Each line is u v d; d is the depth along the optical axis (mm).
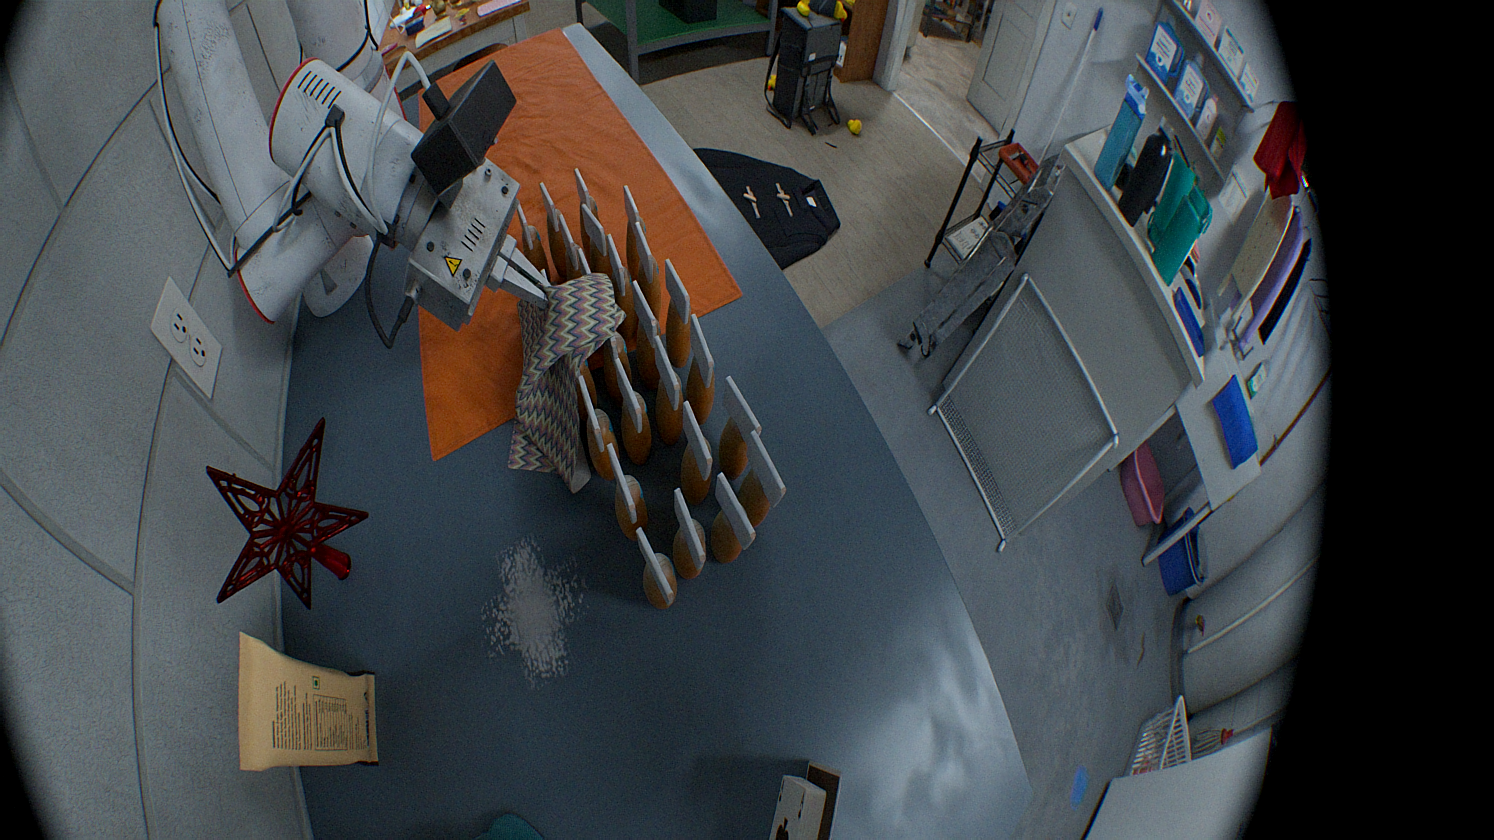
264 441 387
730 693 305
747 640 323
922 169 1943
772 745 282
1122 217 469
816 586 338
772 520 368
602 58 808
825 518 364
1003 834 190
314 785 247
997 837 191
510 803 267
